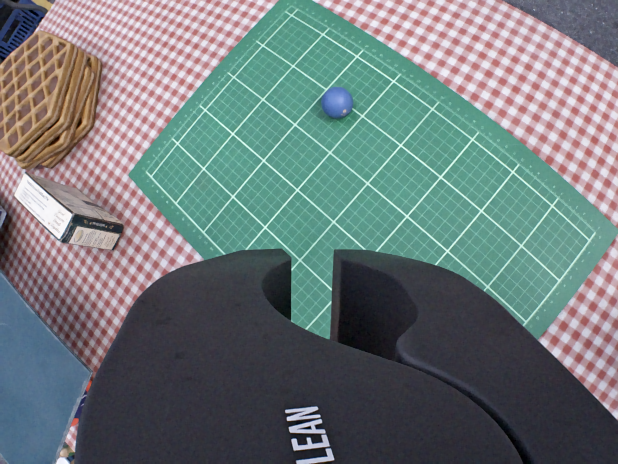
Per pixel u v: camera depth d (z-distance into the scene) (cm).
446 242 35.8
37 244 48.1
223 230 41.1
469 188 35.8
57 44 43.5
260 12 43.8
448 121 37.0
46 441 29.6
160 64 46.3
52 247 47.3
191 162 43.0
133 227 44.2
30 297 47.5
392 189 37.5
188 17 46.3
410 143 37.6
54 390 29.7
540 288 33.3
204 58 44.8
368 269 9.5
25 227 49.1
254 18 43.9
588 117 33.9
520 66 36.1
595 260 32.2
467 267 35.1
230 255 11.3
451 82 37.6
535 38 35.9
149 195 43.9
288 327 6.0
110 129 46.9
